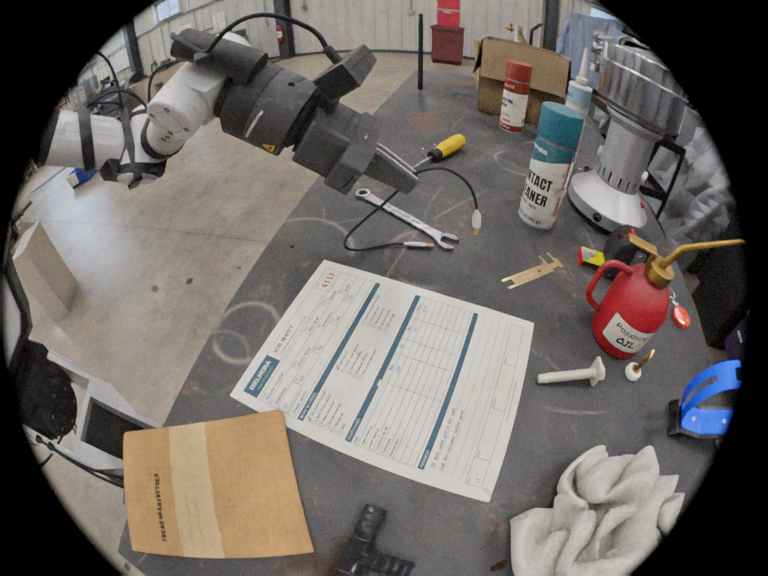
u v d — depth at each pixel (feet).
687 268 5.261
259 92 0.809
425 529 0.797
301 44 20.486
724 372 0.615
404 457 0.945
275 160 8.043
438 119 2.578
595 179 1.574
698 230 4.251
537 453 0.916
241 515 0.805
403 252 1.503
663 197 4.134
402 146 2.203
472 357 1.158
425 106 2.819
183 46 0.633
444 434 0.986
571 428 0.954
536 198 1.482
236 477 0.886
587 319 1.235
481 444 0.955
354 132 0.960
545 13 13.671
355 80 0.700
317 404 1.065
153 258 5.869
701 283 4.304
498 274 1.406
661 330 1.166
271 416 1.023
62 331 4.706
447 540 0.768
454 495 0.860
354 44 19.968
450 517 0.815
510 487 0.856
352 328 1.253
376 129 1.042
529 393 1.055
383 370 1.140
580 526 0.600
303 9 17.645
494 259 1.464
